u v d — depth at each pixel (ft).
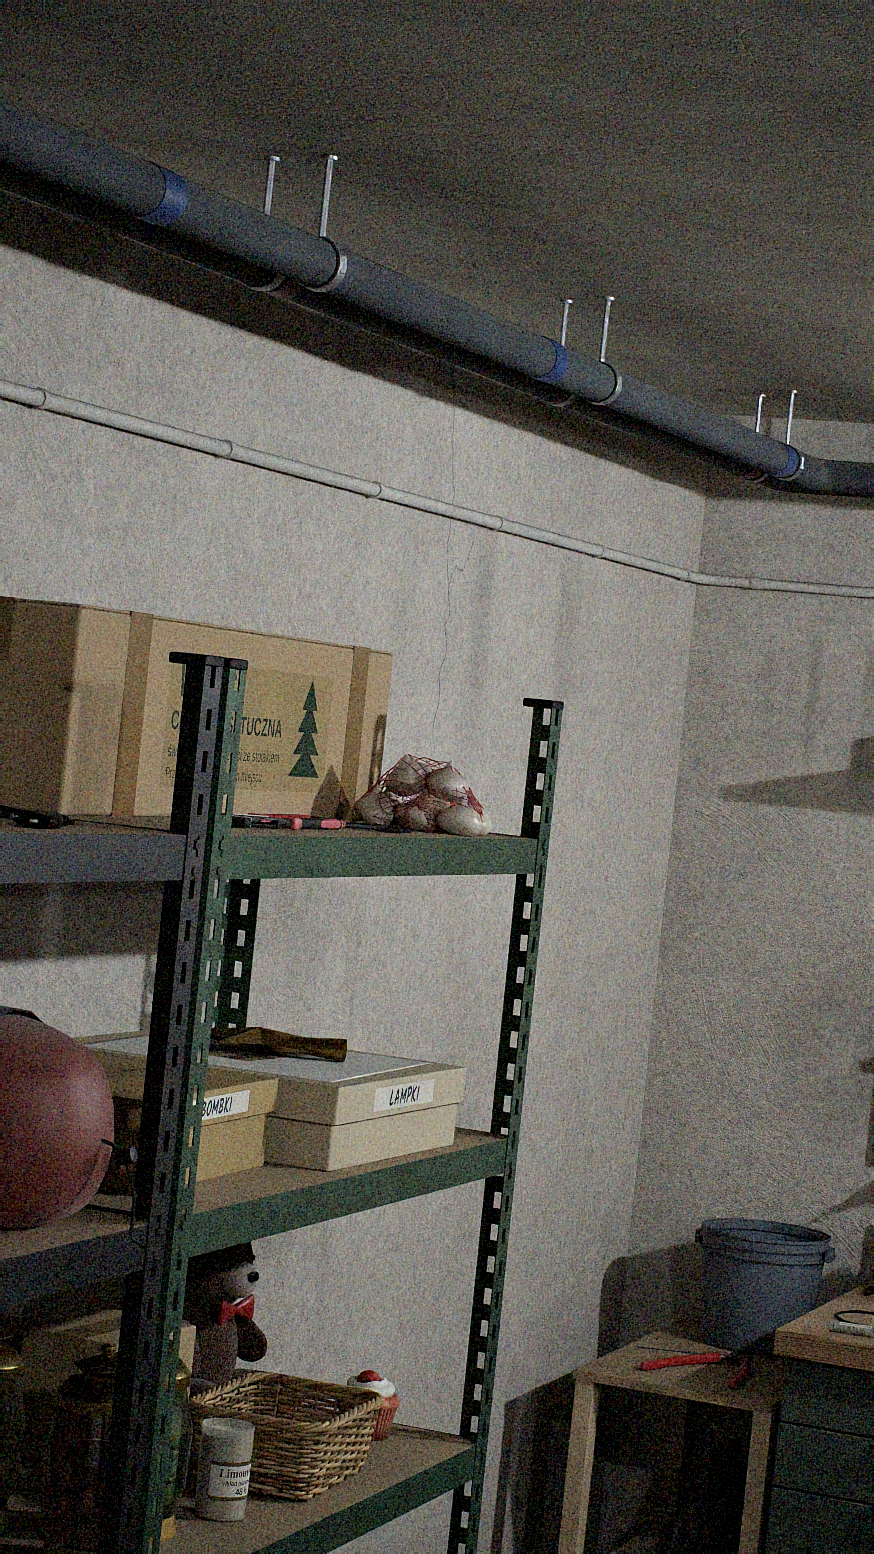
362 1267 14.535
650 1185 18.219
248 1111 10.478
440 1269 15.472
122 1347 9.409
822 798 17.895
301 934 13.523
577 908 16.828
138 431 11.590
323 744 11.639
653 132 9.997
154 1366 9.428
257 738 11.082
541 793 12.150
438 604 14.586
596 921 17.141
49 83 10.192
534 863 12.023
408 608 14.259
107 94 10.282
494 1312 12.098
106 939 11.863
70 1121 8.814
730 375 16.237
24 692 9.813
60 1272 8.781
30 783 9.799
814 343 14.658
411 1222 15.049
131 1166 9.771
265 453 12.590
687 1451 17.995
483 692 15.230
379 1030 14.440
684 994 18.170
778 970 17.967
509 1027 12.176
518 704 15.691
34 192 9.577
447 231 12.438
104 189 9.440
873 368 15.354
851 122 9.522
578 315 14.525
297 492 13.038
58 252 11.011
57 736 9.769
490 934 15.649
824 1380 15.734
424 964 14.873
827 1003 17.858
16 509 10.922
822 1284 17.831
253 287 11.138
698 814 18.163
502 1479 16.633
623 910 17.554
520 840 11.856
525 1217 16.553
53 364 11.058
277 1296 13.670
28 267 10.830
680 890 18.193
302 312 12.908
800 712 17.954
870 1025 17.763
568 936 16.738
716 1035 18.094
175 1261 9.446
